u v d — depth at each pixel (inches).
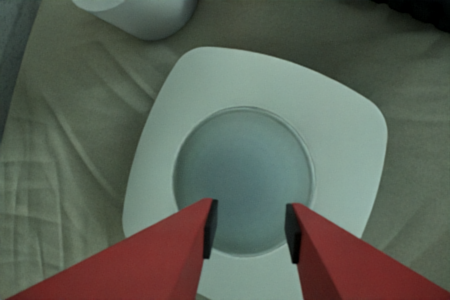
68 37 11.45
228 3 9.89
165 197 8.68
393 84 8.60
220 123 8.21
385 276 3.14
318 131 7.71
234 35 9.81
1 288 12.11
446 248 8.11
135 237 3.99
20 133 11.93
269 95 8.04
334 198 7.59
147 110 10.51
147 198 8.86
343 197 7.56
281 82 8.02
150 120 9.03
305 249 4.51
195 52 8.75
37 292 2.55
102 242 10.84
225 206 7.87
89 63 11.16
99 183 10.91
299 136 7.82
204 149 8.16
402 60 8.54
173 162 8.64
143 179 8.94
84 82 11.19
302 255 4.70
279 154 7.71
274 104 7.99
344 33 8.97
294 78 7.98
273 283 7.91
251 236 7.87
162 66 10.41
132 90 10.67
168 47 10.37
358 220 7.55
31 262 11.67
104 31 11.04
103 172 10.88
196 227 4.49
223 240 8.10
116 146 10.77
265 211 7.69
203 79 8.53
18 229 11.87
